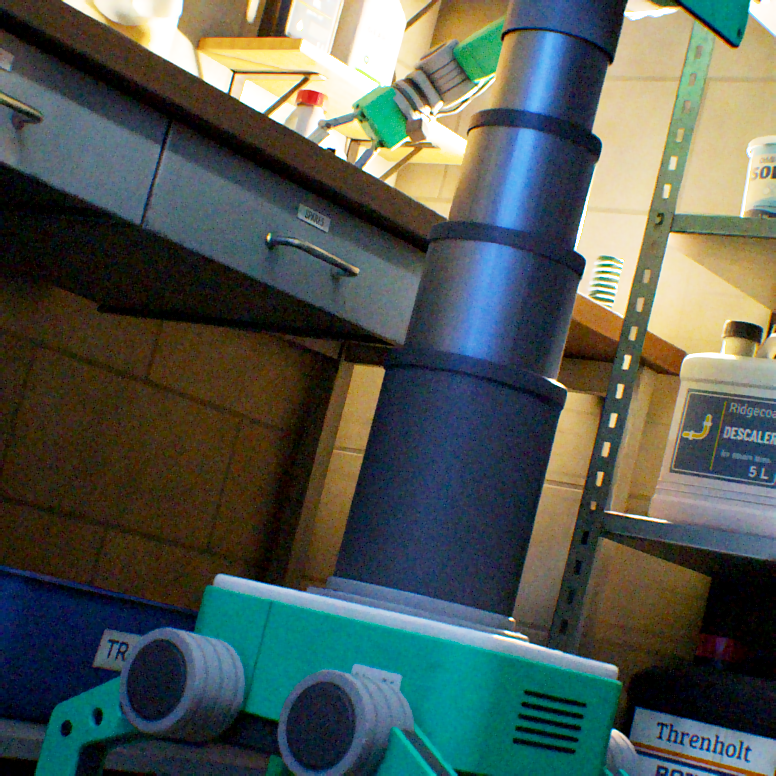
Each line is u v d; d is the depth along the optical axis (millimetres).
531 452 1647
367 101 2542
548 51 1701
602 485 2387
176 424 2908
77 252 2249
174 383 2894
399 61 3236
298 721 1469
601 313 2610
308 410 3150
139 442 2850
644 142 2996
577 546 2385
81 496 2769
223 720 1588
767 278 2552
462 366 1628
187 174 1987
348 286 2215
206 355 2943
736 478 2358
